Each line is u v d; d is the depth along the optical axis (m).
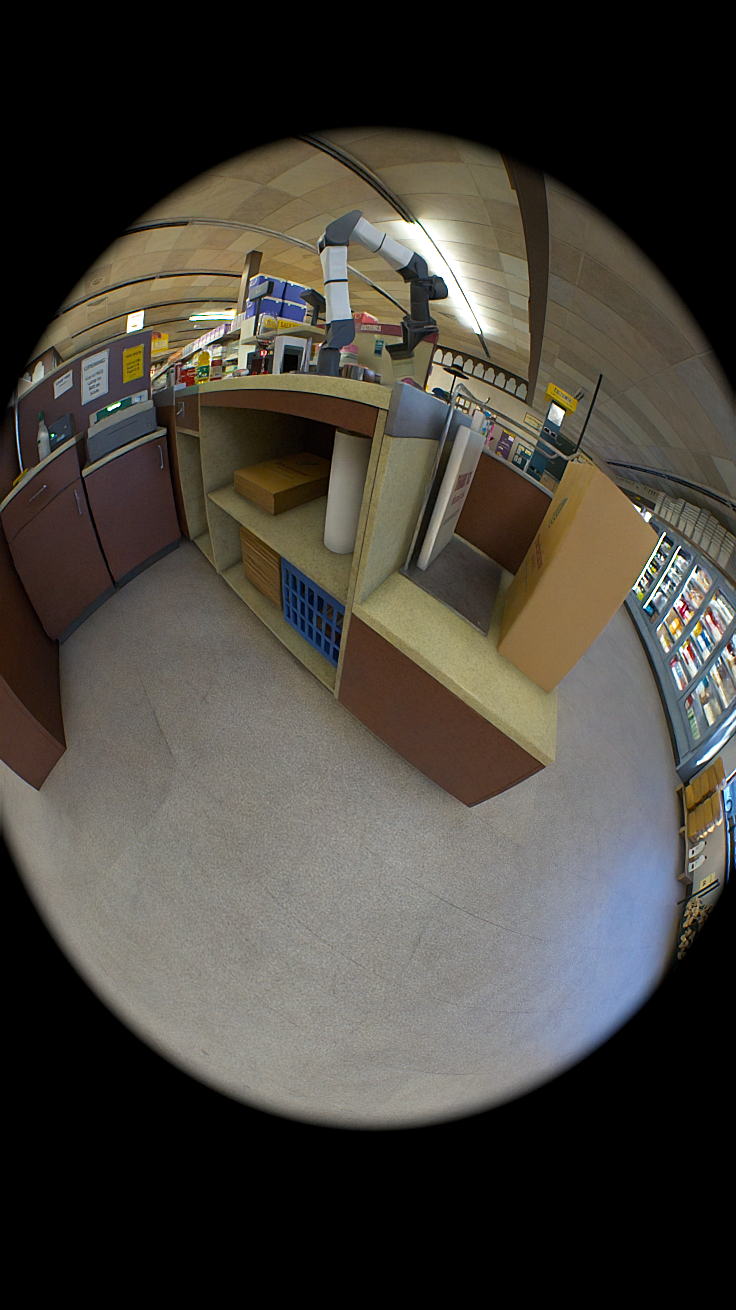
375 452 0.341
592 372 1.642
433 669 0.482
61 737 0.328
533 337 1.990
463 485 0.597
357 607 0.530
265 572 0.910
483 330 3.999
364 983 0.341
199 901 0.367
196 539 1.129
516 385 6.390
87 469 0.409
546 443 0.320
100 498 0.550
